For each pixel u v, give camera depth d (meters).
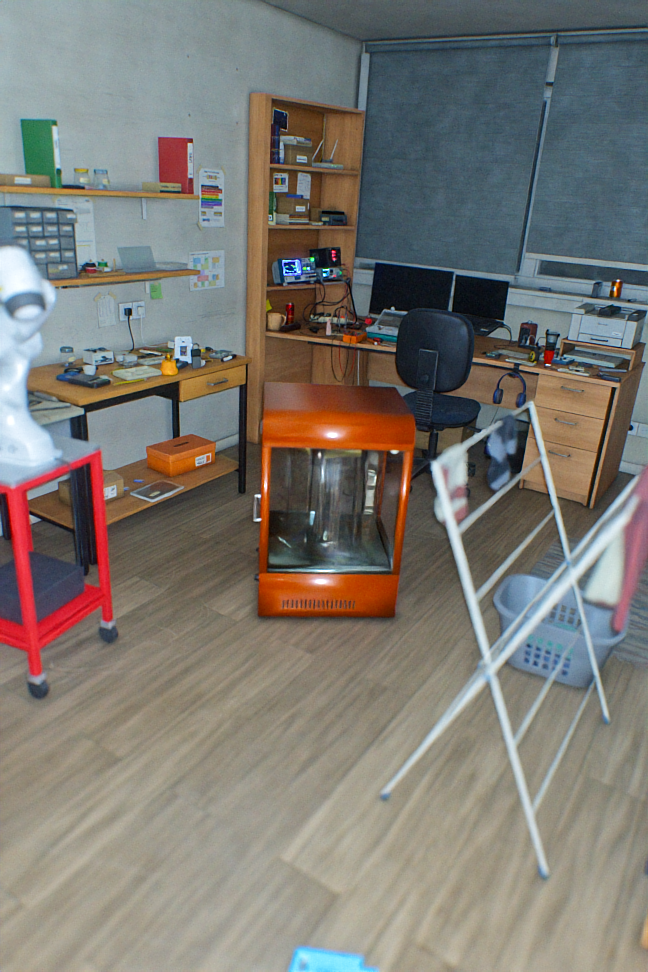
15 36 2.783
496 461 2.049
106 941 1.593
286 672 2.513
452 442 4.681
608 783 2.122
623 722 2.378
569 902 1.752
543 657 2.535
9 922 1.619
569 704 2.447
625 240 4.198
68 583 2.419
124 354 3.447
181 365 3.346
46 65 2.920
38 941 1.583
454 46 4.360
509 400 4.747
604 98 4.043
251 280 4.319
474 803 2.021
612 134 4.075
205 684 2.426
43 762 2.063
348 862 1.818
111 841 1.832
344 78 4.649
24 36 2.812
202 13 3.528
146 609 2.825
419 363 3.746
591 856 1.880
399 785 2.065
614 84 3.998
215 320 4.200
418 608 2.955
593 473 3.992
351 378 5.102
